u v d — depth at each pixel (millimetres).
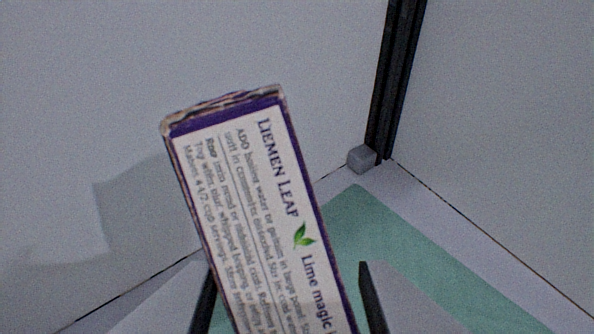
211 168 108
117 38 249
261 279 112
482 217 418
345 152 459
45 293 323
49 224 292
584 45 291
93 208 306
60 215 293
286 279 112
